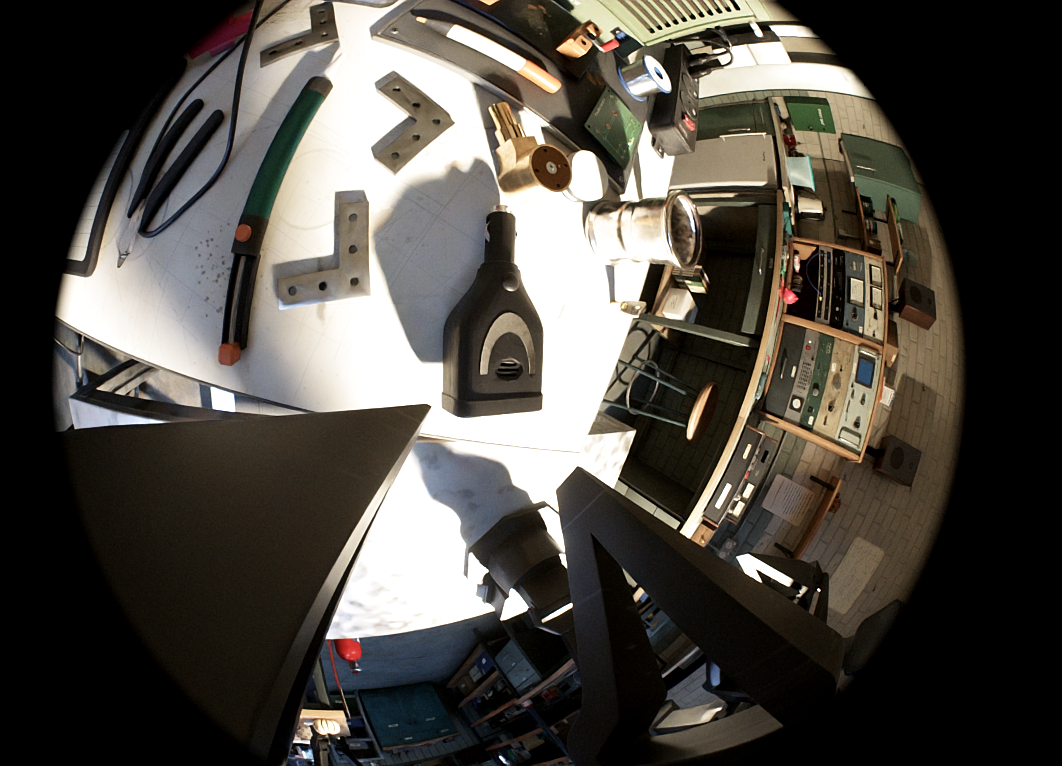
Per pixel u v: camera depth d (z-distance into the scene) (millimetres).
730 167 996
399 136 128
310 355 150
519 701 1180
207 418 190
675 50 176
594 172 185
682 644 1058
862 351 560
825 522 693
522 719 1588
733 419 944
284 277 127
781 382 956
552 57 135
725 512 863
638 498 1189
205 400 619
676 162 1321
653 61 145
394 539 333
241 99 57
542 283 221
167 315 83
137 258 52
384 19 73
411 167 144
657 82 157
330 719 342
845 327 662
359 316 160
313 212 124
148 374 212
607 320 272
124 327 56
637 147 218
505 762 1270
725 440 953
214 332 109
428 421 207
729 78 186
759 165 834
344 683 1360
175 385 526
